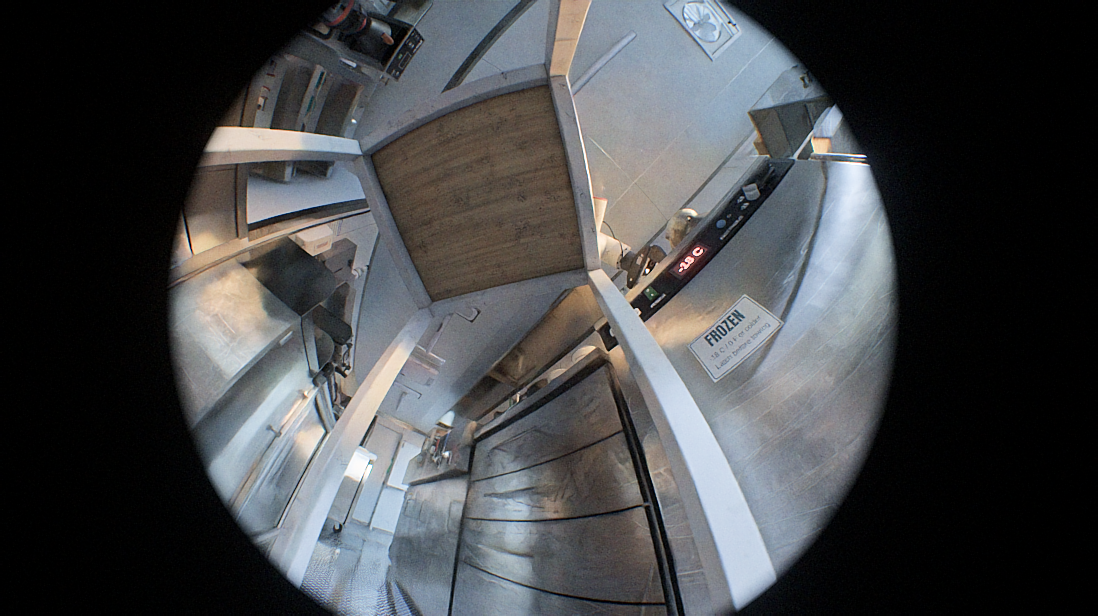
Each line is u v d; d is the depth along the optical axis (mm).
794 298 143
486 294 376
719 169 1011
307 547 57
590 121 1015
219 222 195
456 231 336
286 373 421
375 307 1777
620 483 253
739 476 115
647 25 542
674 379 140
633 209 1315
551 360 1628
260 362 289
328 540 631
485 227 333
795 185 161
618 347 385
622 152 1114
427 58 667
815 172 126
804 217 145
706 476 76
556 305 1299
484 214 321
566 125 223
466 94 194
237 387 211
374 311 1804
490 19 545
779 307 159
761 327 172
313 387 650
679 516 134
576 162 253
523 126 243
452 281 389
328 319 902
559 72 173
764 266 193
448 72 744
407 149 251
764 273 191
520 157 271
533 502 351
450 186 292
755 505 85
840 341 82
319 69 288
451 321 1908
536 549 258
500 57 742
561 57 140
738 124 815
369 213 1055
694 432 101
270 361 330
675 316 306
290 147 108
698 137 958
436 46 625
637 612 88
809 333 116
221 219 198
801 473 68
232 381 195
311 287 504
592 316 1391
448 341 2050
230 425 182
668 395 131
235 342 231
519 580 219
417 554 503
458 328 1953
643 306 384
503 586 223
